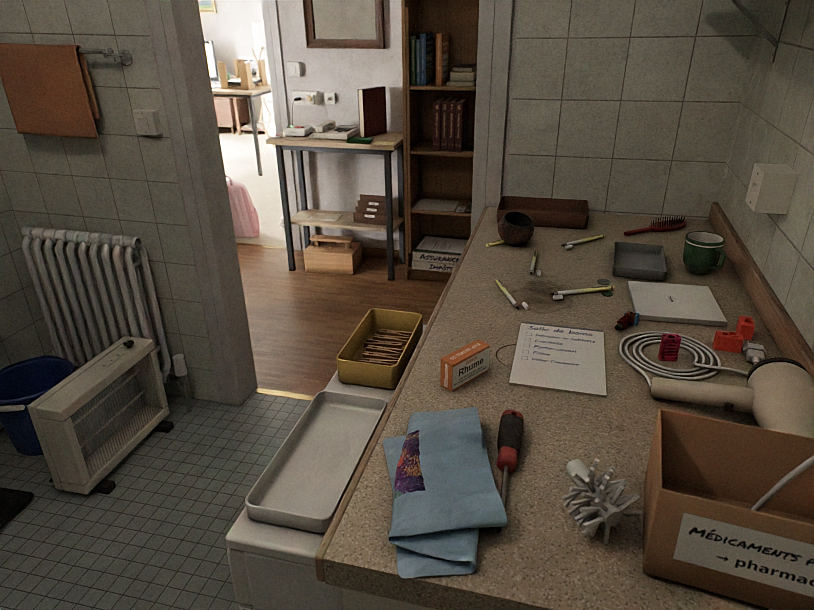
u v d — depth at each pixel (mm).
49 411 1832
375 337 1178
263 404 2438
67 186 2178
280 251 3925
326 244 3664
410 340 1096
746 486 723
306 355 2770
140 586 1697
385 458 813
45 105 1966
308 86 3456
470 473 747
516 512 726
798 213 1068
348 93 3414
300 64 3401
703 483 741
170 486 2038
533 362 1015
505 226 1473
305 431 939
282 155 3343
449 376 939
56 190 2199
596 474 782
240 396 2413
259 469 2102
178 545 1819
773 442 691
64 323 2392
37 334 2475
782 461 696
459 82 2997
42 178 2191
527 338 1086
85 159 2109
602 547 680
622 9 1510
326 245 3646
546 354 1037
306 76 3434
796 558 575
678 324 1134
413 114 3235
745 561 595
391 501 744
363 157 3556
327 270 3593
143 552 1799
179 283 2243
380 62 3296
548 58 1598
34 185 2214
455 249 3409
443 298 1245
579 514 679
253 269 3667
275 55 3415
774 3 1352
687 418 716
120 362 2060
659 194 1675
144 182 2088
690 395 886
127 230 2197
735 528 585
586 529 673
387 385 1035
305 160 3658
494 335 1106
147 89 1933
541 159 1714
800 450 684
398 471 759
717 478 732
